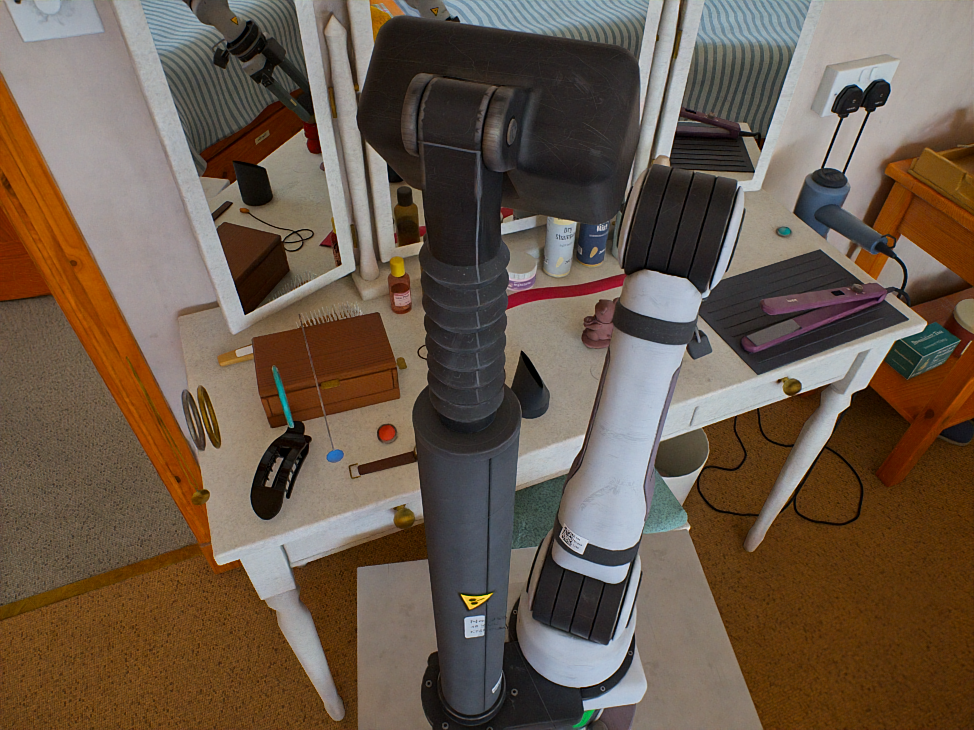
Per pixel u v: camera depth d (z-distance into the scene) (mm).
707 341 766
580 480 495
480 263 249
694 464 1633
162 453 1284
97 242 975
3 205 882
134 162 919
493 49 238
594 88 230
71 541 1654
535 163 237
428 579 883
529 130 234
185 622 1521
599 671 587
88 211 940
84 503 1727
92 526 1683
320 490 864
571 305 1108
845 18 1207
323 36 900
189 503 1408
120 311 1050
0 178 856
